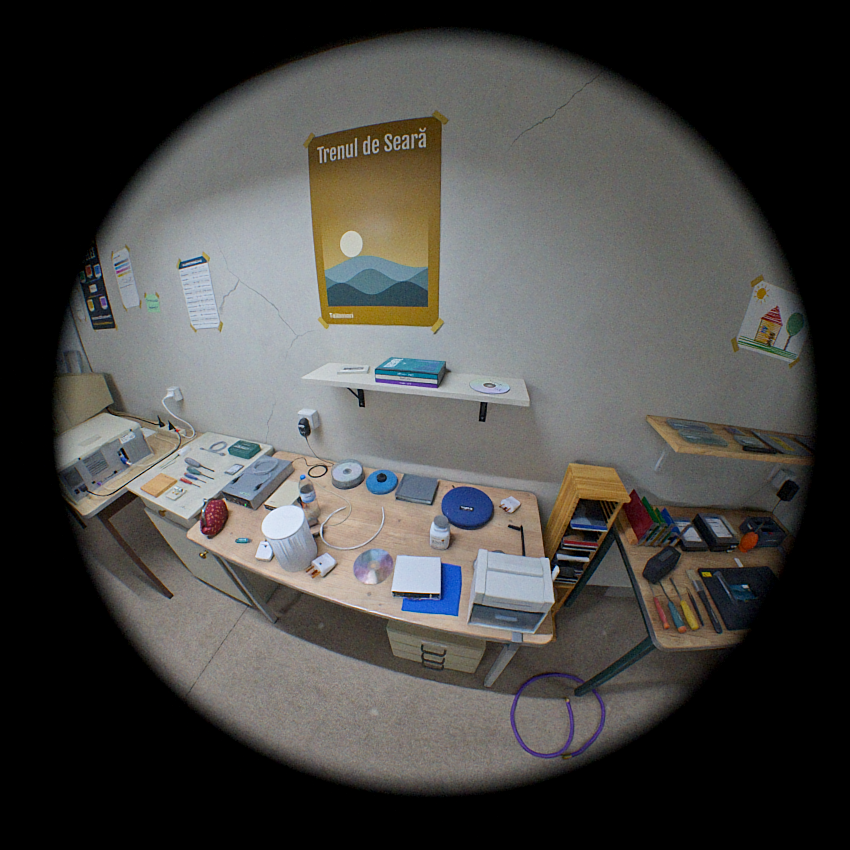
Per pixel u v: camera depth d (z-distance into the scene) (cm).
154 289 97.1
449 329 81.2
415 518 89.4
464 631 57.1
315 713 78.8
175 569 124.4
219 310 94.9
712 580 60.9
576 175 55.5
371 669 97.2
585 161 53.4
